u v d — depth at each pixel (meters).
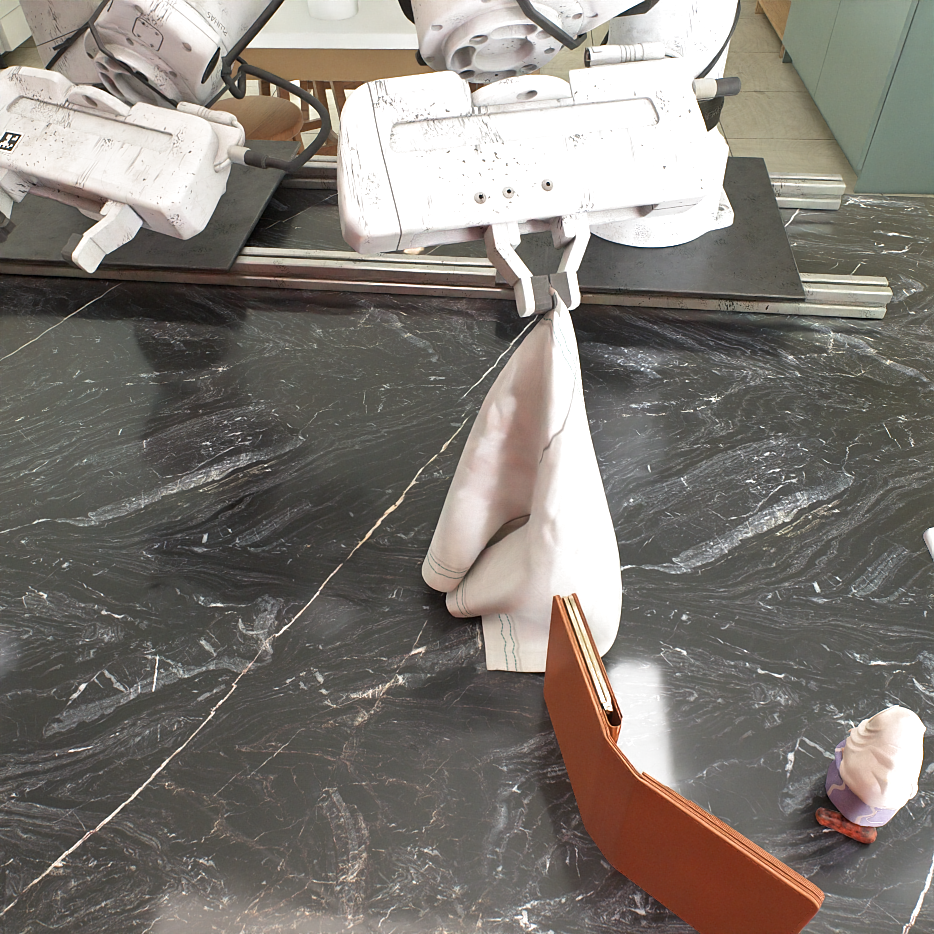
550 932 0.437
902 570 0.600
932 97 2.560
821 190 0.952
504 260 0.430
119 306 0.851
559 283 0.435
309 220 0.970
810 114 3.244
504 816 0.480
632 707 0.528
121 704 0.535
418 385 0.755
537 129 0.429
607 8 0.429
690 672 0.544
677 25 0.711
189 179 0.526
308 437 0.709
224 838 0.474
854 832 0.463
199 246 0.862
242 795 0.492
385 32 1.690
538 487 0.489
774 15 3.829
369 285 0.854
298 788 0.494
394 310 0.839
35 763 0.508
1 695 0.540
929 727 0.515
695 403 0.732
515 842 0.470
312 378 0.765
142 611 0.585
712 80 0.457
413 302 0.848
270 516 0.646
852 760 0.433
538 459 0.509
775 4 3.939
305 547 0.624
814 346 0.787
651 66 0.438
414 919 0.443
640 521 0.637
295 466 0.684
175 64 0.550
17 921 0.445
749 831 0.472
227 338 0.810
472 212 0.419
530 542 0.504
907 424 0.709
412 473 0.677
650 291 0.795
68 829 0.479
